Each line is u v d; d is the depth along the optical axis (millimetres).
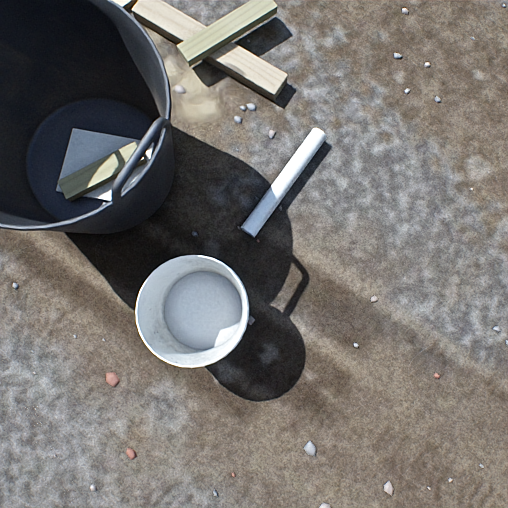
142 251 976
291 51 1059
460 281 970
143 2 1035
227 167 1010
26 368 933
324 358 941
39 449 907
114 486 896
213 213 992
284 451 909
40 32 827
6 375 931
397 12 1078
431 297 964
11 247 976
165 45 1059
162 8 1033
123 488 896
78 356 938
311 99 1039
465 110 1037
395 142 1023
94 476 899
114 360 937
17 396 924
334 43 1063
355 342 947
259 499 894
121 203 701
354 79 1048
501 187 1006
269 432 915
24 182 974
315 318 955
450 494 898
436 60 1058
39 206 969
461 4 1083
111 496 893
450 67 1055
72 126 1018
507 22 1076
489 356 944
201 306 953
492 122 1032
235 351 942
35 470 900
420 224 991
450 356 943
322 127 1027
